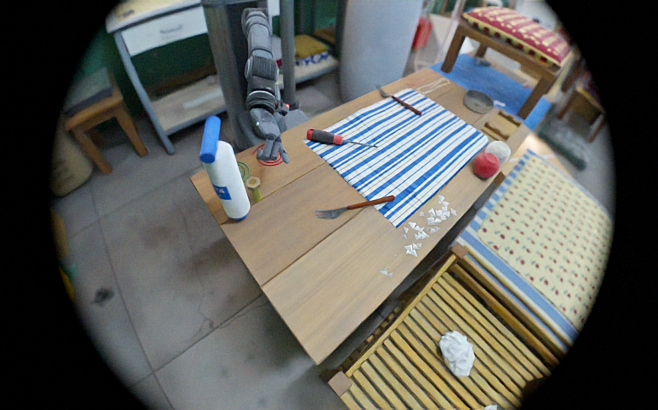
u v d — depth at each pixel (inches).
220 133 68.01
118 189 54.12
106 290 40.56
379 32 58.58
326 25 97.05
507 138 29.91
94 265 42.91
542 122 87.87
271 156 19.53
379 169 25.56
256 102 19.53
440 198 23.95
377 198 22.64
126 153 61.03
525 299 29.41
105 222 48.75
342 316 16.98
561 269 32.78
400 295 43.27
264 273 18.33
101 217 49.32
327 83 87.97
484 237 35.38
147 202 52.85
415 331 27.23
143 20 39.24
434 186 24.59
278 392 35.00
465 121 32.40
